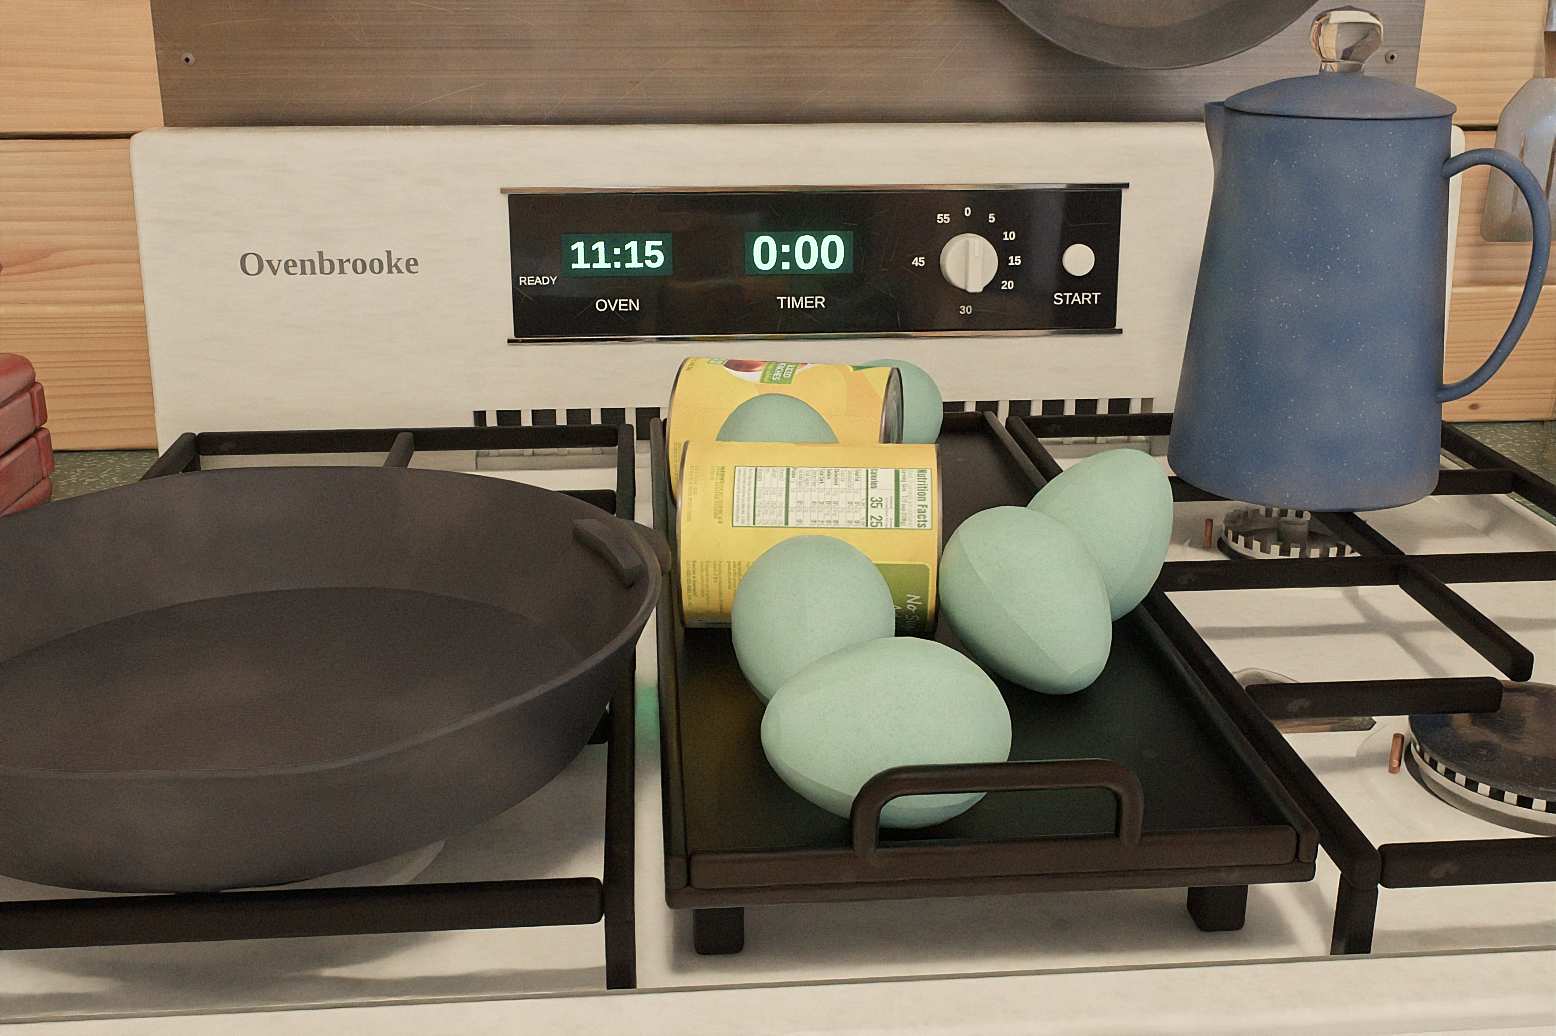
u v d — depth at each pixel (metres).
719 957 0.528
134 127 0.973
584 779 0.642
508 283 0.938
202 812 0.449
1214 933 0.542
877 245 0.949
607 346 0.952
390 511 0.692
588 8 0.971
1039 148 0.945
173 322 0.928
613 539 0.620
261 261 0.923
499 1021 0.469
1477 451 0.911
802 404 0.724
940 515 0.632
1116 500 0.643
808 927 0.545
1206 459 0.825
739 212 0.938
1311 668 0.743
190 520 0.678
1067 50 0.927
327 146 0.913
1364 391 0.784
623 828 0.512
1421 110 0.757
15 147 0.973
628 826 0.514
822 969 0.522
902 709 0.489
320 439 0.933
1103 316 0.971
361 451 0.938
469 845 0.594
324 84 0.972
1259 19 0.947
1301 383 0.787
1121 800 0.489
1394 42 1.017
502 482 0.679
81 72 0.961
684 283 0.945
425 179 0.921
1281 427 0.795
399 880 0.569
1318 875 0.576
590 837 0.600
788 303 0.953
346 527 0.692
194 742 0.553
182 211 0.914
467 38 0.971
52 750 0.548
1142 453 0.659
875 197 0.943
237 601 0.673
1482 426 1.077
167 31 0.955
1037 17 0.935
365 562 0.690
